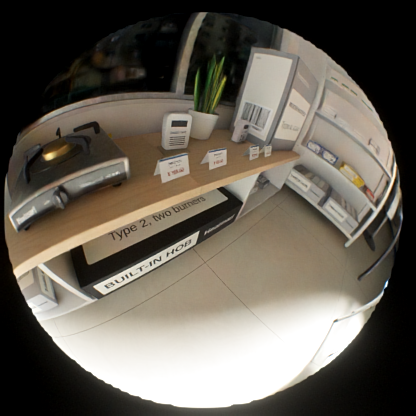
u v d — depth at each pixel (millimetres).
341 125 675
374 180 748
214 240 778
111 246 412
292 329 472
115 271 362
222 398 201
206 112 592
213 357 378
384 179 618
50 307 258
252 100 669
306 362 304
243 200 721
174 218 548
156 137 575
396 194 544
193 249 715
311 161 1271
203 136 628
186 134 464
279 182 1155
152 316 460
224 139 718
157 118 648
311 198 1112
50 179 182
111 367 241
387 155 469
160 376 280
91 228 226
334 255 850
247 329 476
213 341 428
